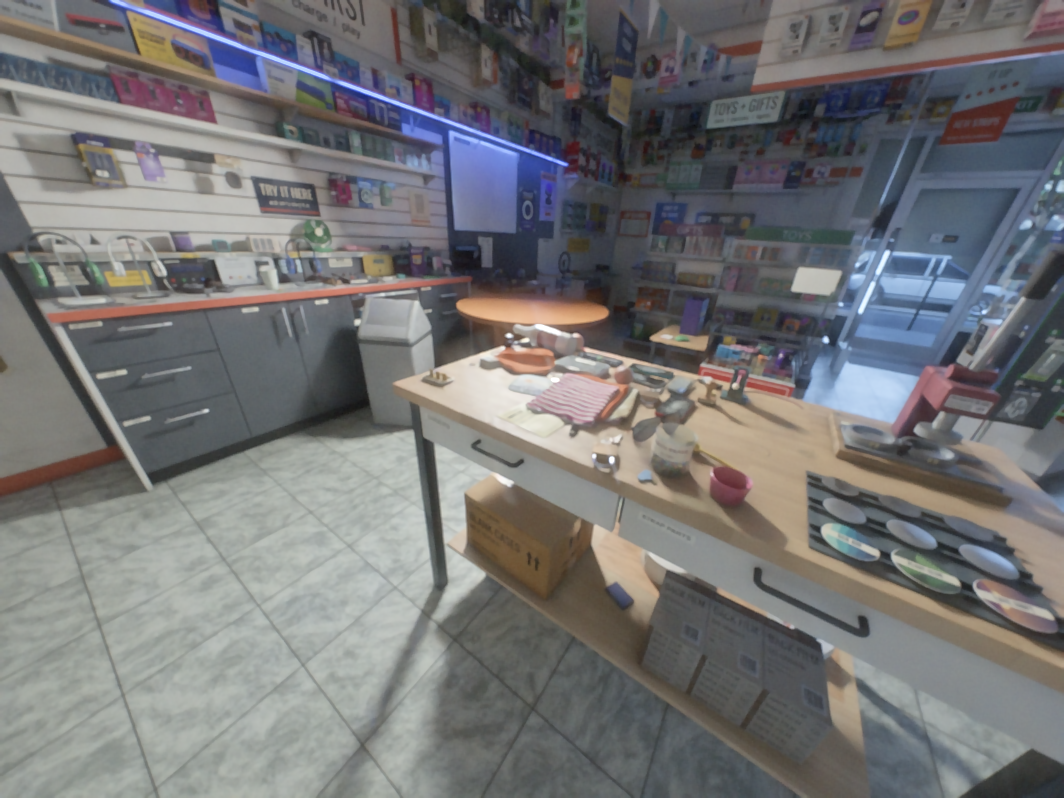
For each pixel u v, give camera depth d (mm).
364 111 2304
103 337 1484
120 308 1485
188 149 1846
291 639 1171
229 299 1771
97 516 1588
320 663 1112
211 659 1105
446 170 3125
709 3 2572
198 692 1028
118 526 1545
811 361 3434
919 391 762
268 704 1011
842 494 626
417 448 1080
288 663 1107
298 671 1089
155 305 1566
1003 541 556
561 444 745
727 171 4947
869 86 3547
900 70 1718
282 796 852
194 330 1712
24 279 1491
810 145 3633
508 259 4141
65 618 1190
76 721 955
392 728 979
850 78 1816
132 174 1711
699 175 5143
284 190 2212
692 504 597
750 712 817
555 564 1084
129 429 1625
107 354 1506
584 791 889
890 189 4472
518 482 865
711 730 848
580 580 1189
